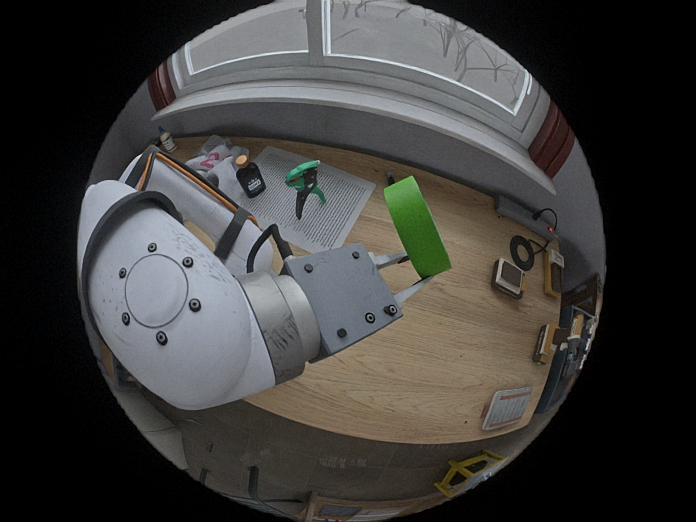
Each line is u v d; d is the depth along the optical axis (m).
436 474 0.928
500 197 0.605
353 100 0.486
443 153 0.610
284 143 0.703
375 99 0.490
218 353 0.063
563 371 0.400
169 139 0.666
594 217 0.353
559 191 0.464
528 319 0.508
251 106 0.616
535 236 0.600
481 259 0.571
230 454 0.995
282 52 0.477
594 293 0.563
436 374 0.475
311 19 0.304
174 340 0.054
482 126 0.479
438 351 0.494
